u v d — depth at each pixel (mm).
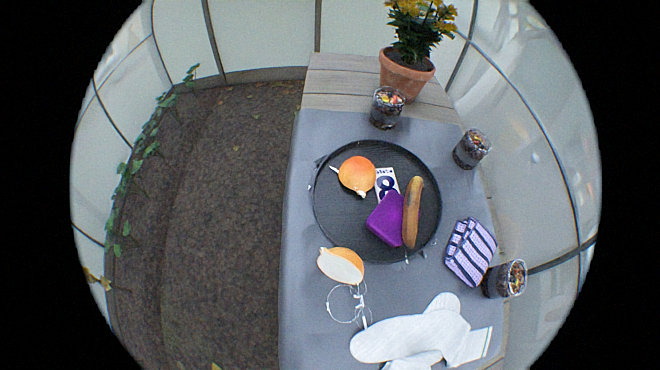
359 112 576
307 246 385
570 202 246
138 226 924
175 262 944
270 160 1338
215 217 1118
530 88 351
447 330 302
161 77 1347
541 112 331
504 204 541
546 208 346
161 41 1047
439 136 560
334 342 300
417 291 354
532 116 377
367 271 372
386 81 559
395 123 533
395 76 515
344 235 399
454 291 350
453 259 361
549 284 267
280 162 1335
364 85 653
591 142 130
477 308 327
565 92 194
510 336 339
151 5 559
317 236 400
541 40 194
